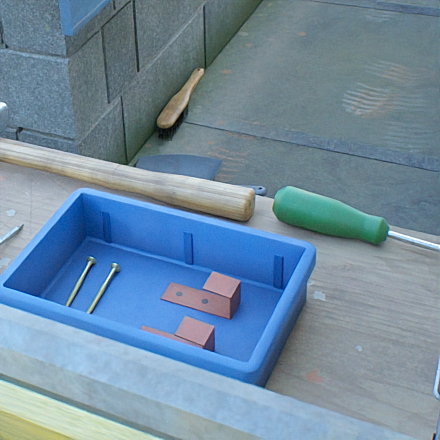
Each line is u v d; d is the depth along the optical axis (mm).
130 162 2338
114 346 370
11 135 2135
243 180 2225
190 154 2340
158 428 348
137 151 2364
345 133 2346
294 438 325
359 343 720
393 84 2519
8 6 1938
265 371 683
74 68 1969
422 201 2090
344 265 795
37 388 376
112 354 363
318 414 331
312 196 825
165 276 801
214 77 2650
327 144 2310
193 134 2415
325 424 325
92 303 776
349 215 809
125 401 354
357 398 676
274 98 2522
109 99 2153
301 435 325
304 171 2230
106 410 359
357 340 722
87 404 363
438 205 2072
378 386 683
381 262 794
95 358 364
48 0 1877
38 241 778
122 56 2168
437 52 2638
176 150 2361
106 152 2192
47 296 795
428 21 2799
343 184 2172
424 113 2385
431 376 686
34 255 773
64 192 926
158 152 2362
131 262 821
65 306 708
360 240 820
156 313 764
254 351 650
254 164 2275
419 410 661
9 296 725
